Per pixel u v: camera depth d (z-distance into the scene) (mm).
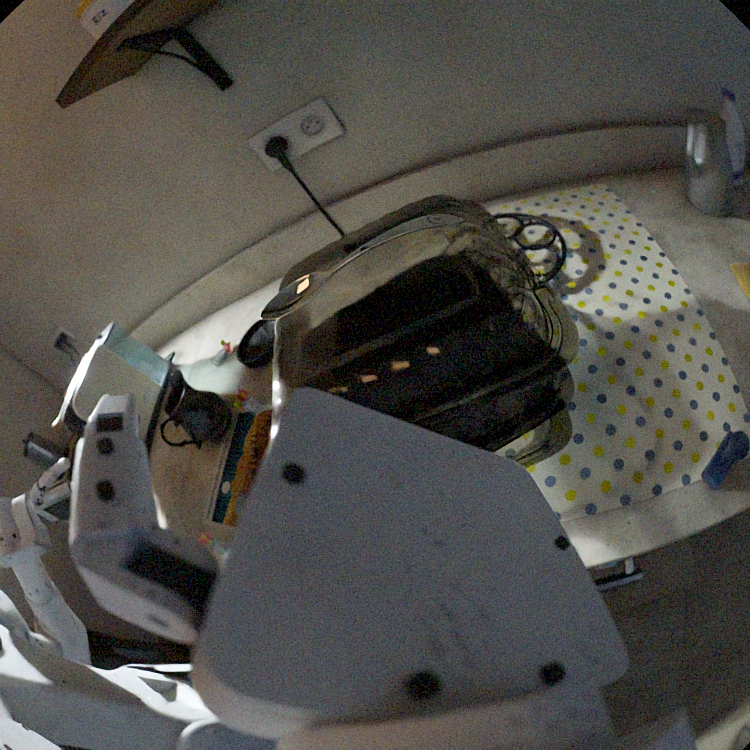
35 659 129
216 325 788
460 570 54
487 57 330
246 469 502
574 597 54
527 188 522
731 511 176
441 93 402
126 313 841
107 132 382
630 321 330
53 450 1007
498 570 57
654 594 688
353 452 76
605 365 326
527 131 439
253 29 284
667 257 331
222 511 483
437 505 70
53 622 307
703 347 263
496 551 62
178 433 647
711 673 337
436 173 521
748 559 491
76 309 801
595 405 313
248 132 461
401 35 313
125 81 300
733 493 183
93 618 1016
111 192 507
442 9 261
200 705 288
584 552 252
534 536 72
